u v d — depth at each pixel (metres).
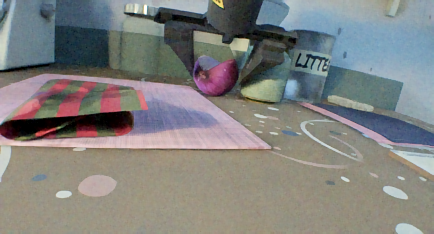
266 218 0.085
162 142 0.134
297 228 0.081
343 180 0.125
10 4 0.279
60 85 0.177
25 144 0.105
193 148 0.136
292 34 0.259
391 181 0.132
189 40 0.256
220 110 0.243
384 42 0.569
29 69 0.354
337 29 0.550
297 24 0.540
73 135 0.119
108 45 0.502
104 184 0.090
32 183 0.080
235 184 0.105
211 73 0.308
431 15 0.550
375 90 0.588
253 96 0.332
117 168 0.103
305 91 0.440
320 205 0.098
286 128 0.221
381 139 0.226
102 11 0.496
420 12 0.546
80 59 0.505
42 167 0.092
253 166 0.127
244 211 0.087
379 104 0.602
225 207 0.088
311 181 0.119
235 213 0.085
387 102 0.602
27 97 0.182
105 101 0.126
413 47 0.579
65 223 0.066
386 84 0.585
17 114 0.103
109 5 0.494
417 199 0.112
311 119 0.284
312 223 0.085
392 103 0.605
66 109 0.113
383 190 0.119
